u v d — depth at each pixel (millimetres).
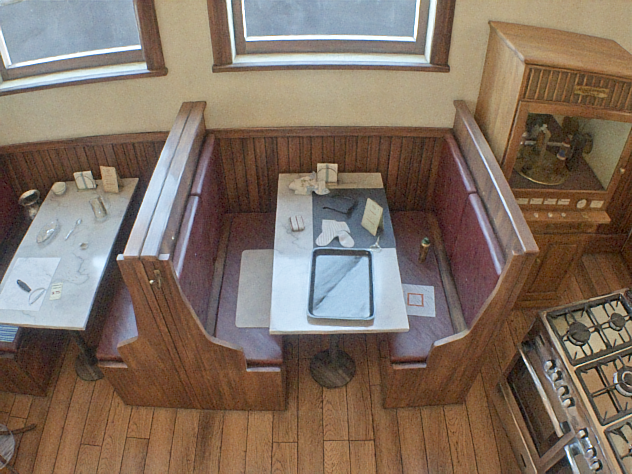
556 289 2836
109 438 2365
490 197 2040
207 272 2326
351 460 2305
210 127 2594
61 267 2272
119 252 3265
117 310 2421
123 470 2236
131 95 2431
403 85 2418
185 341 2031
